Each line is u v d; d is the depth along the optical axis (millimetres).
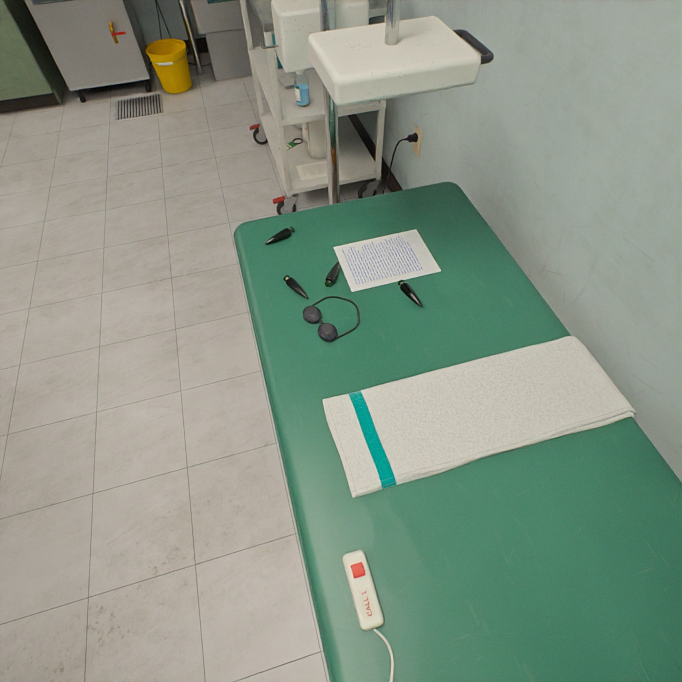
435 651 645
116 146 2618
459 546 727
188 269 1994
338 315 1022
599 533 733
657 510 752
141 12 3078
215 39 2889
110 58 2779
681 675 622
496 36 1193
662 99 792
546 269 1225
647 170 854
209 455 1473
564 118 1028
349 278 1090
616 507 756
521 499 769
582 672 625
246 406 1578
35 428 1548
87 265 2026
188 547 1307
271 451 1476
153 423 1548
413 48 740
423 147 1802
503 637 653
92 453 1488
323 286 1077
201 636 1177
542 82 1068
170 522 1350
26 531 1346
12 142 2675
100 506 1384
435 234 1177
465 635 655
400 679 626
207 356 1710
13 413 1585
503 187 1329
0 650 1170
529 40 1077
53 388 1643
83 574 1272
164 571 1271
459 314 1015
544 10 1008
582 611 669
